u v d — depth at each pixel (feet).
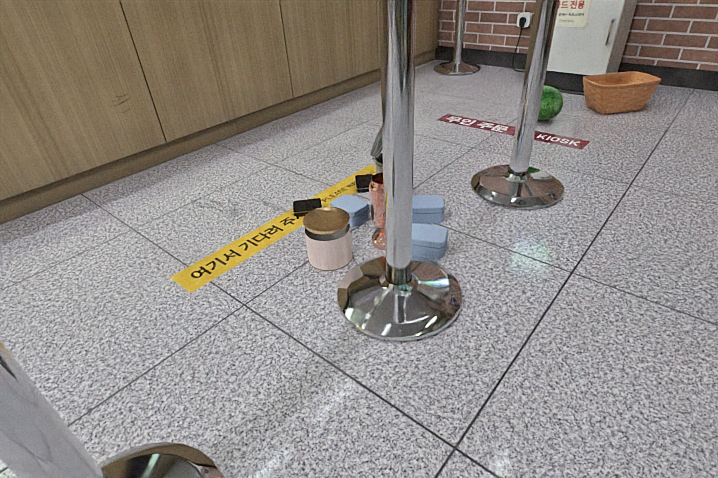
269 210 4.856
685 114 6.634
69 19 4.731
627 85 6.466
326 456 2.468
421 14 9.530
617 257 3.826
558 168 5.339
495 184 4.820
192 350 3.188
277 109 7.406
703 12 7.109
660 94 7.492
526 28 8.967
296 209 4.674
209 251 4.245
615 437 2.469
